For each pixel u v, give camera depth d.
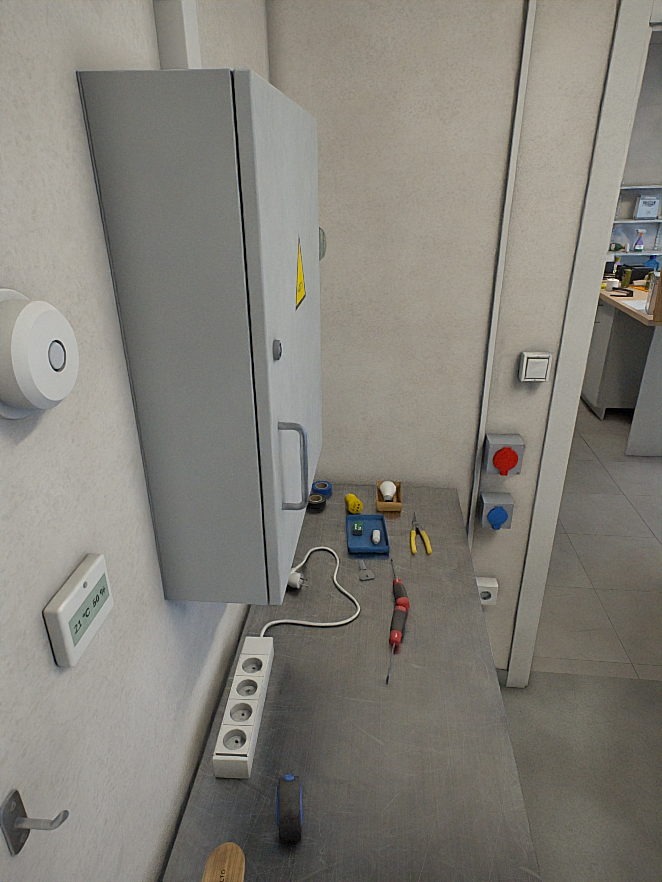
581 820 1.732
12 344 0.425
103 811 0.664
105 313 0.627
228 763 0.939
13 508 0.481
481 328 1.631
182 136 0.572
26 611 0.504
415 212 1.521
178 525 0.770
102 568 0.600
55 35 0.524
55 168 0.528
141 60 0.701
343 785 0.941
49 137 0.518
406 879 0.819
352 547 1.502
